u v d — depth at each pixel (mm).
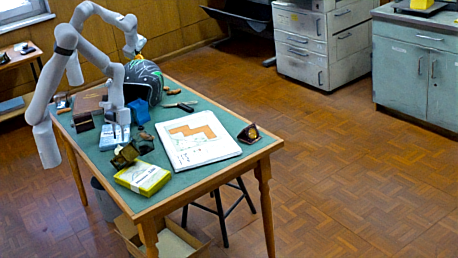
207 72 4724
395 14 3079
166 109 2548
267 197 2220
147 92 2724
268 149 2045
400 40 3115
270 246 2332
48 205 3171
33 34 4420
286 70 4184
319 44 3713
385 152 3054
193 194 1895
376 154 3051
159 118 2468
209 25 5397
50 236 2881
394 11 3099
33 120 2095
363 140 3215
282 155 3222
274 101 3935
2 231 3005
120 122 2135
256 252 2478
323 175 2953
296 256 2407
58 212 3082
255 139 2112
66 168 3554
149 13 4972
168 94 2714
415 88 3135
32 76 4516
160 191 1902
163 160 2102
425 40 2955
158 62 5163
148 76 2512
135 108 2393
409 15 3019
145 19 4966
